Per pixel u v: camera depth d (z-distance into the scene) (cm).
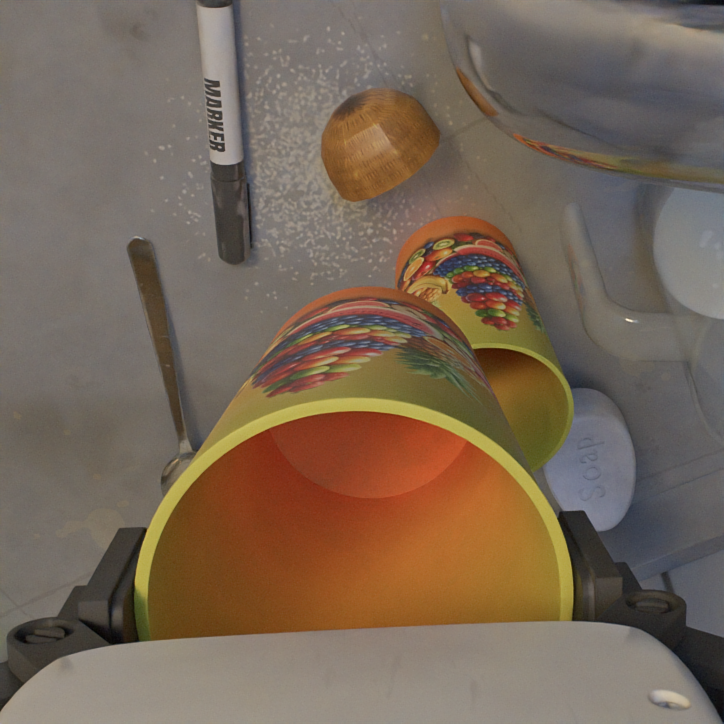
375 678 15.8
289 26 53.4
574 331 65.1
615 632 18.0
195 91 54.6
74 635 19.4
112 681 16.1
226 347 62.9
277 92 55.1
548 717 14.8
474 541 29.4
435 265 56.1
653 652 17.3
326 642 17.4
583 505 68.8
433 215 59.9
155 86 54.2
